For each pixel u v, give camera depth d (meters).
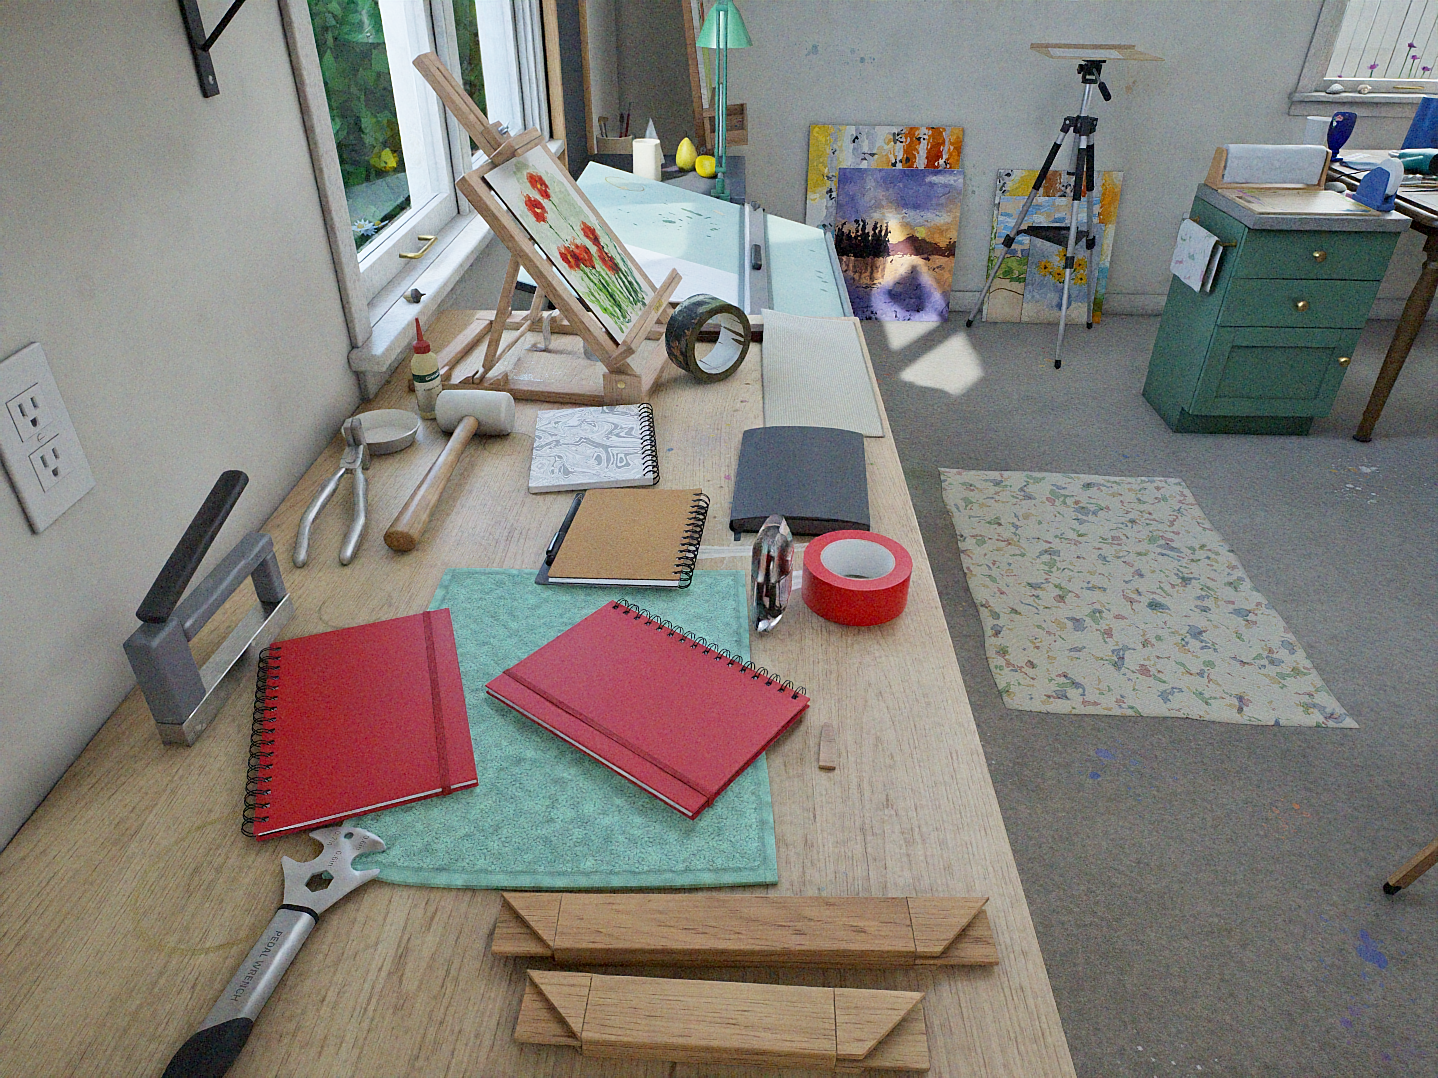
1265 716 2.063
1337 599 2.431
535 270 1.147
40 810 0.665
